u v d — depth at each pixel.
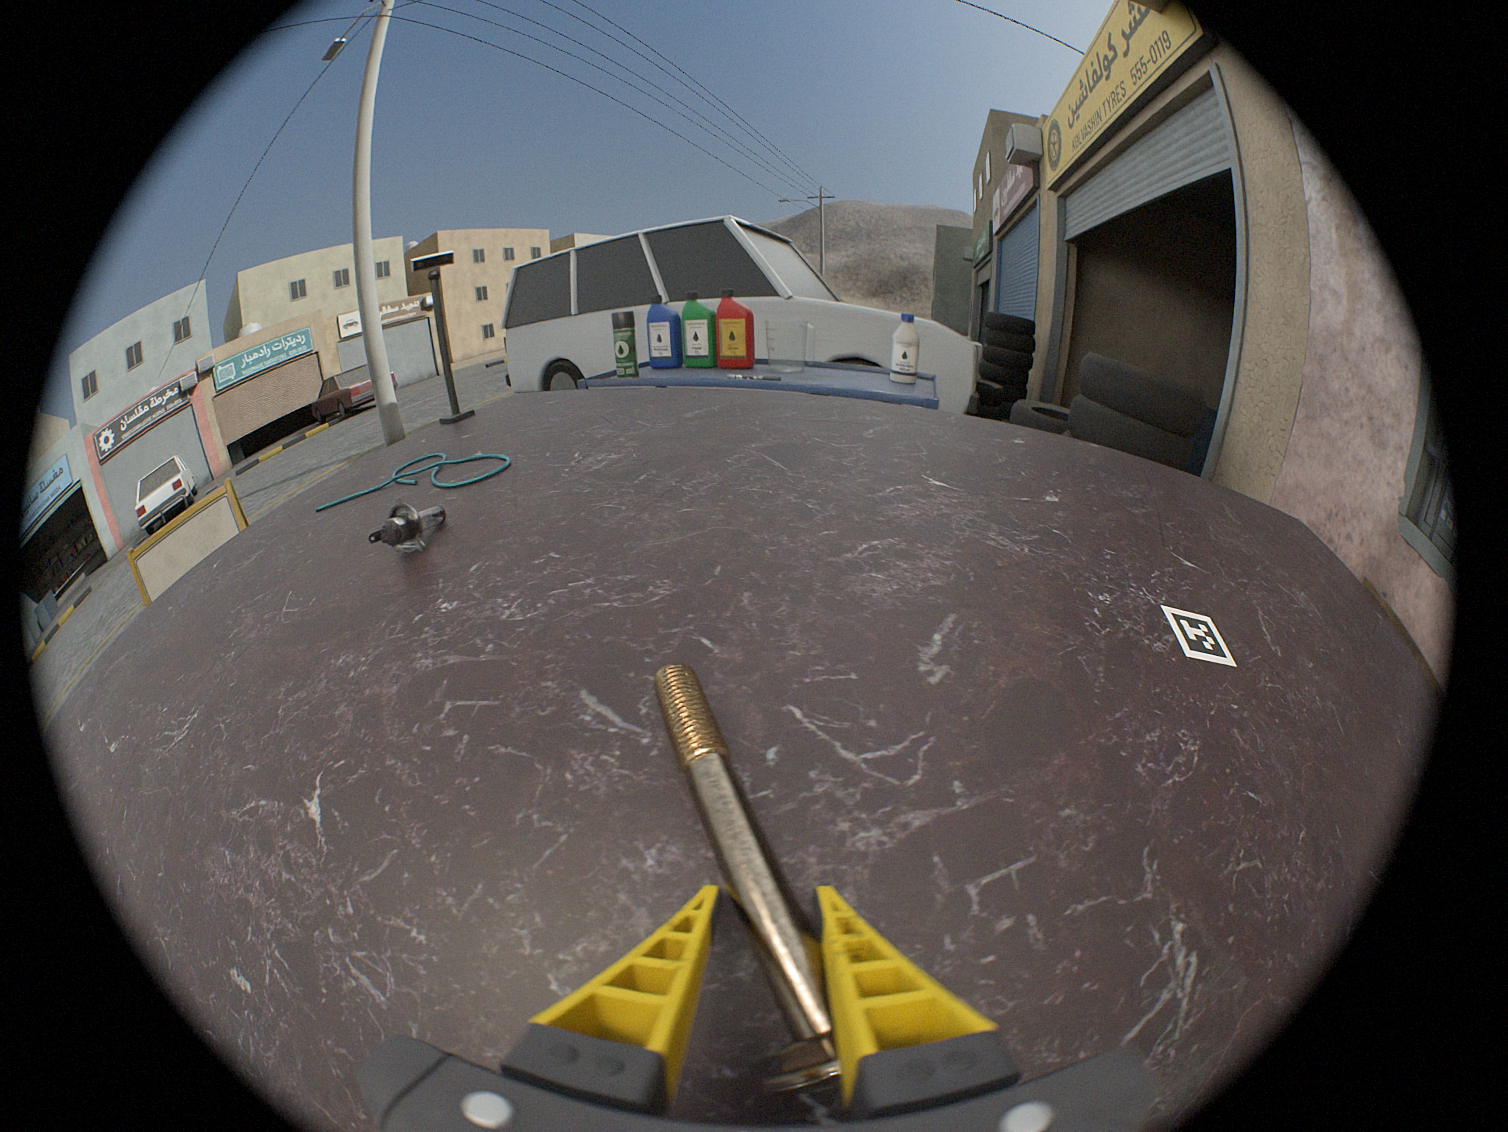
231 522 0.741
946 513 0.329
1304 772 0.076
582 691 0.188
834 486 0.374
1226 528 0.317
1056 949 0.078
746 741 0.166
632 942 0.099
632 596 0.249
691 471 0.411
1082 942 0.077
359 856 0.103
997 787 0.137
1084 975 0.066
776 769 0.155
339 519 0.380
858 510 0.334
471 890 0.105
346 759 0.140
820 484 0.378
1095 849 0.104
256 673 0.173
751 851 0.106
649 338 1.230
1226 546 0.281
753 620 0.229
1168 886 0.078
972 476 0.399
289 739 0.140
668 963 0.065
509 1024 0.068
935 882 0.110
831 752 0.160
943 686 0.184
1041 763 0.142
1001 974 0.077
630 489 0.380
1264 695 0.130
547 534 0.316
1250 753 0.106
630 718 0.176
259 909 0.062
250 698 0.155
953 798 0.137
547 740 0.164
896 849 0.123
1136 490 0.393
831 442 0.481
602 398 0.763
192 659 0.168
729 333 1.132
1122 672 0.174
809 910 0.108
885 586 0.250
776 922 0.087
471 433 0.637
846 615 0.230
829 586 0.252
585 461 0.454
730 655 0.208
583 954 0.093
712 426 0.546
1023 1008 0.065
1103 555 0.272
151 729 0.097
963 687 0.182
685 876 0.119
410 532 0.293
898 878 0.114
